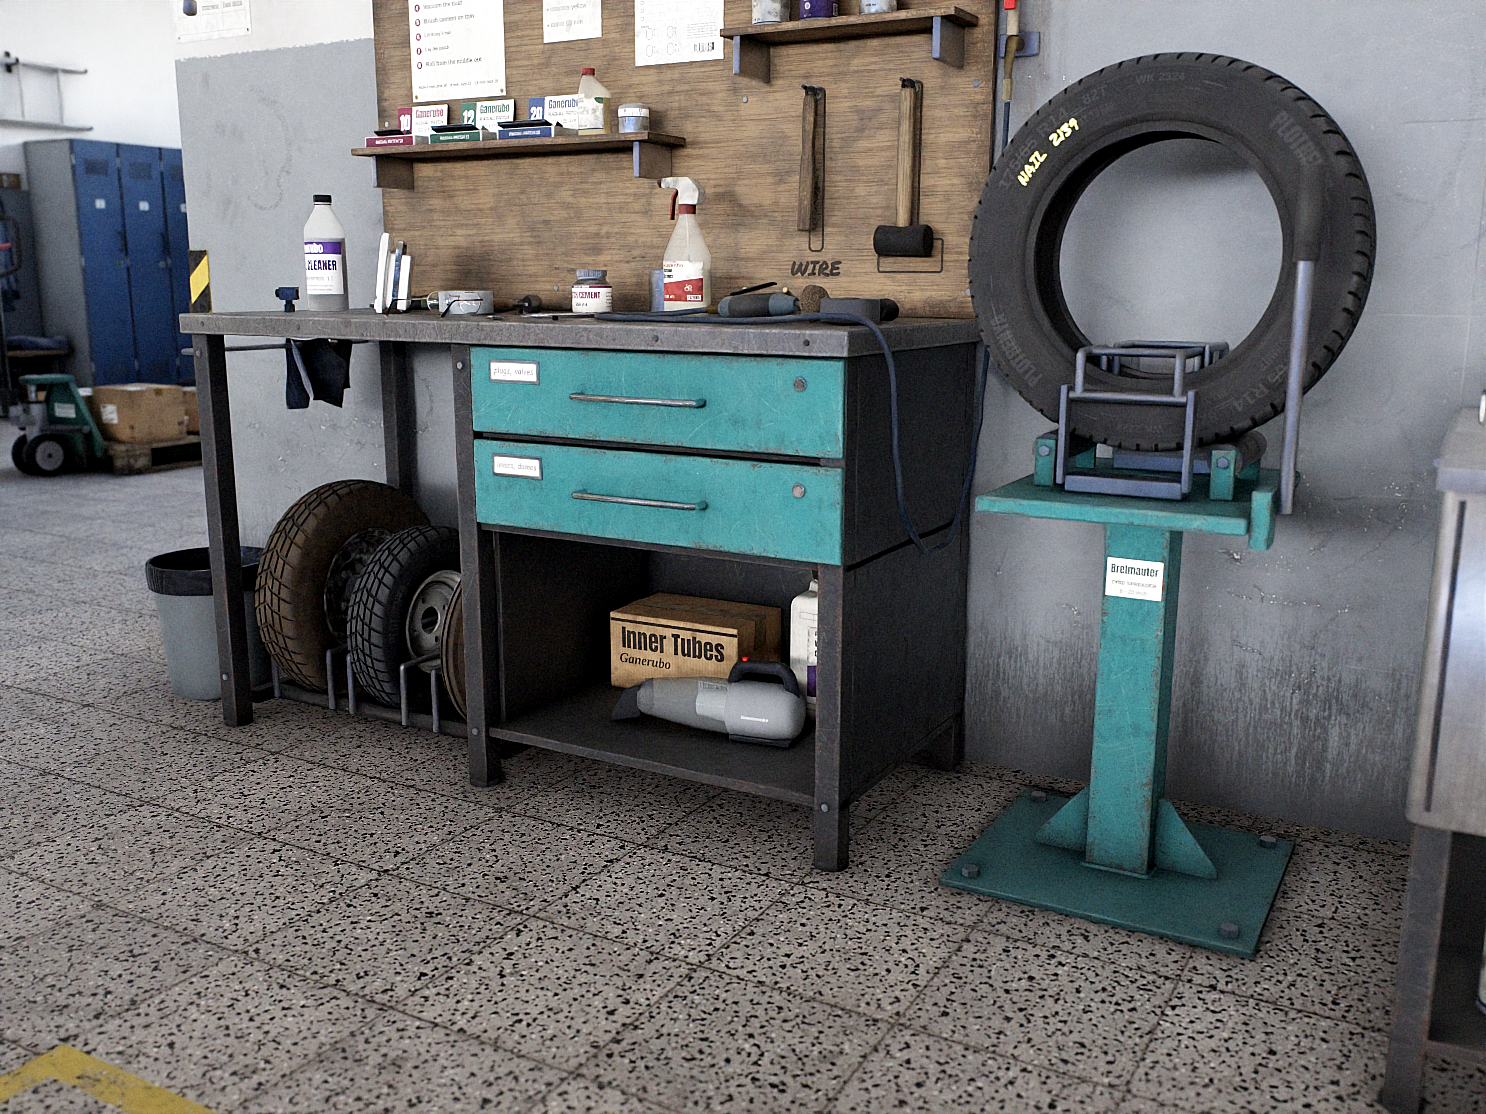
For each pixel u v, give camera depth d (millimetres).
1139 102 1908
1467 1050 1517
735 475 2139
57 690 3128
